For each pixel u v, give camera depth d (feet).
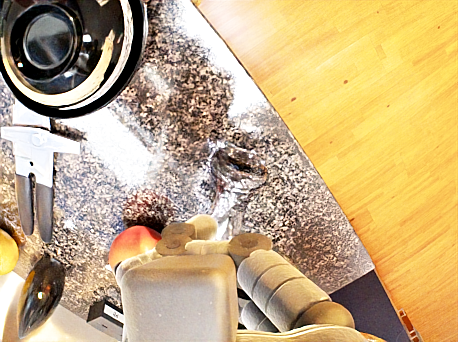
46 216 1.000
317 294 0.371
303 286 0.386
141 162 0.957
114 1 0.507
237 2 2.989
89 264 1.177
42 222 1.012
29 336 1.065
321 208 1.126
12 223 1.037
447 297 7.131
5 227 1.045
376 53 3.384
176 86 0.845
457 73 3.558
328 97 3.654
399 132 4.001
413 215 4.922
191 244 0.520
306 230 1.176
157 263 0.171
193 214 1.082
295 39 3.254
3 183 0.939
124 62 0.591
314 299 0.360
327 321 0.321
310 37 3.250
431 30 3.217
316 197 1.096
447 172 4.506
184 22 0.754
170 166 0.975
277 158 0.997
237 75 0.846
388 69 3.501
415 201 4.745
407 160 4.270
